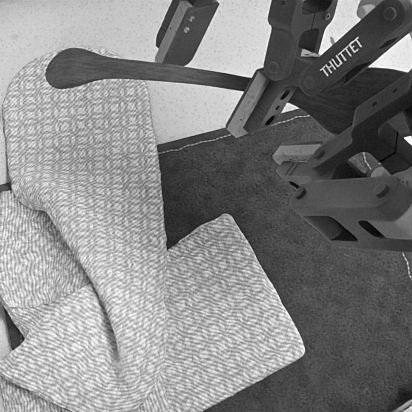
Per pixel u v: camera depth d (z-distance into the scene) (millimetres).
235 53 594
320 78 356
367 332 521
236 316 514
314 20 365
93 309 500
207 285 521
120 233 526
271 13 356
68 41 600
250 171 559
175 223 547
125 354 484
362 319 523
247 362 508
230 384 507
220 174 559
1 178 565
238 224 546
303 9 365
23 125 574
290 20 351
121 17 606
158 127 576
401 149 299
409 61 590
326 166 306
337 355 516
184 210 550
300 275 534
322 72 355
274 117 397
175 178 558
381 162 299
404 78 285
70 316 496
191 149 565
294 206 299
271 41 367
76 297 500
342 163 308
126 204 542
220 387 506
